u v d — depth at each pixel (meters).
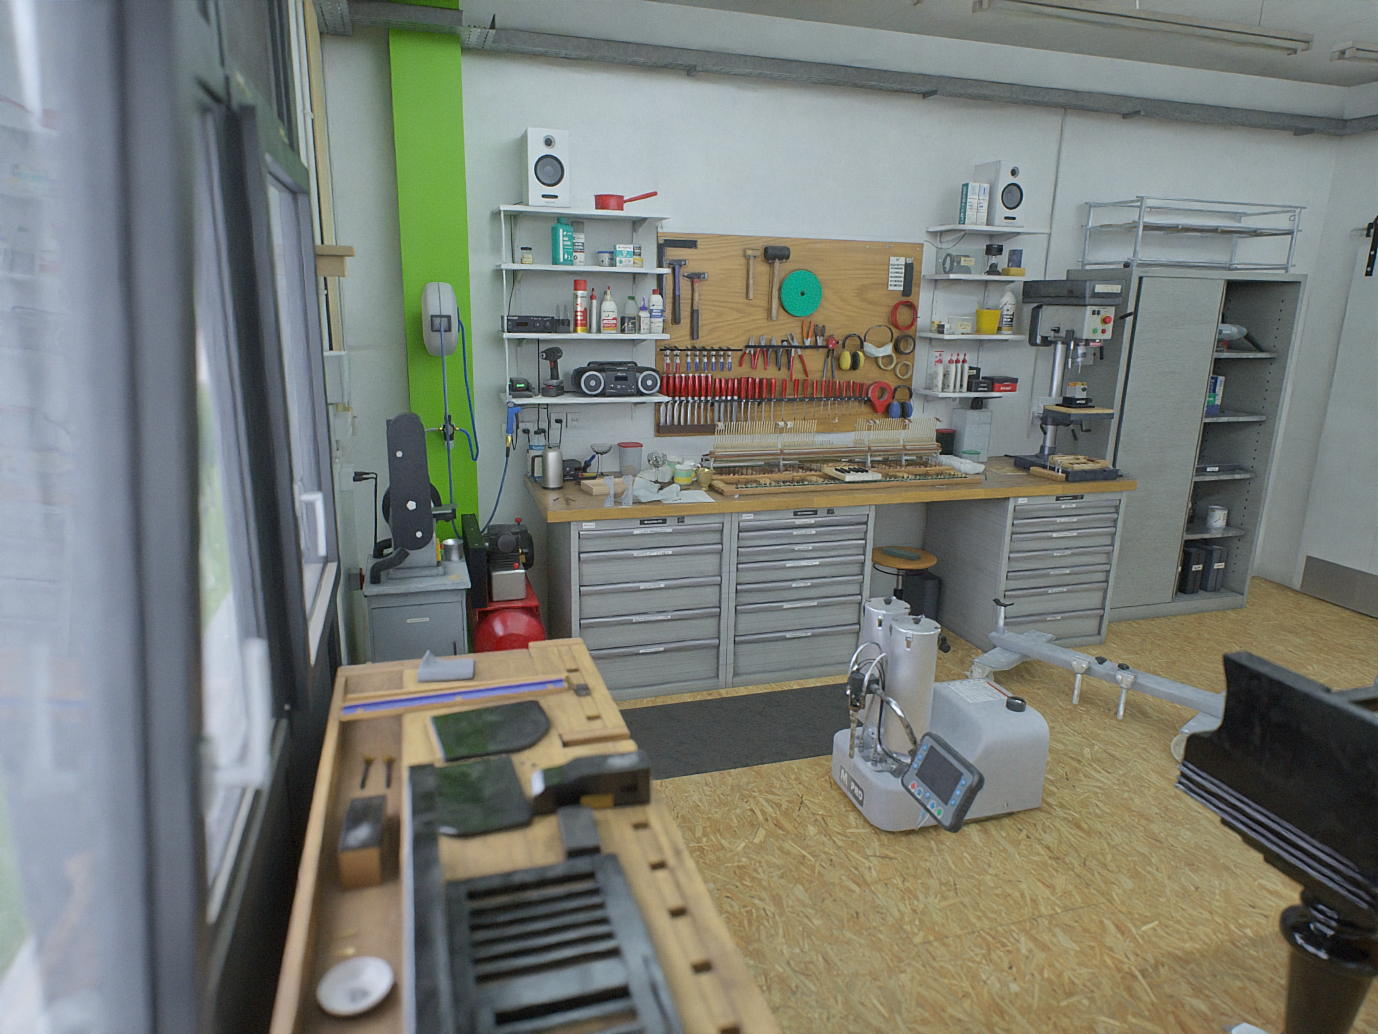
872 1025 2.212
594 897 1.344
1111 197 4.919
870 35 4.294
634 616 3.857
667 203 4.197
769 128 4.256
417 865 1.152
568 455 4.349
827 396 4.670
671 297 4.292
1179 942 2.523
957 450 4.897
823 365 4.620
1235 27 3.409
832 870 2.806
